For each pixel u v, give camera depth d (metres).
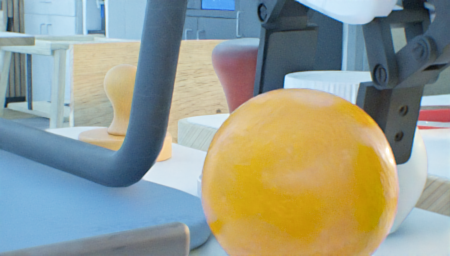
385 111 0.371
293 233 0.302
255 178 0.304
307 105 0.314
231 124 0.323
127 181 0.431
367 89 0.368
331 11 0.364
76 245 0.224
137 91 0.413
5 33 2.341
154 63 0.407
